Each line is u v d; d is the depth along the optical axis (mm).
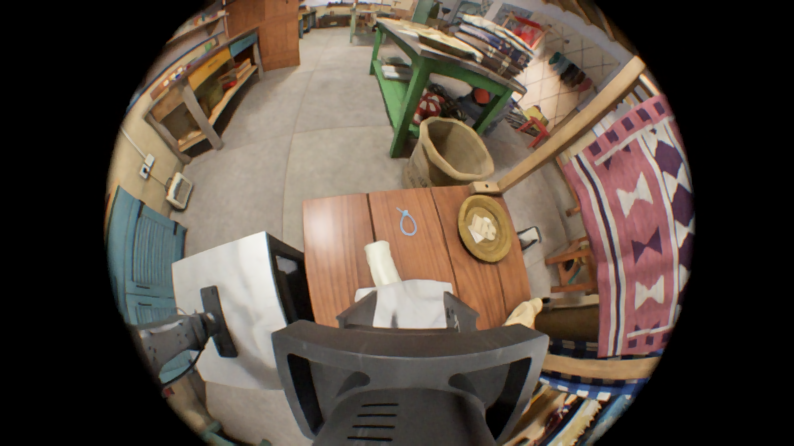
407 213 370
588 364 117
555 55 999
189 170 632
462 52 405
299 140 955
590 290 1268
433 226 375
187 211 566
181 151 490
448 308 115
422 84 564
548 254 1161
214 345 167
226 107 902
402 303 252
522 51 334
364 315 97
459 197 420
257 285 270
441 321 305
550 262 1064
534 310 318
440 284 331
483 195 404
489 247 384
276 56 1048
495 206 408
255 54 761
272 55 1005
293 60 1228
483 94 1017
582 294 1181
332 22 2433
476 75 521
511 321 301
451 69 497
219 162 747
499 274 378
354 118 1121
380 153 1054
